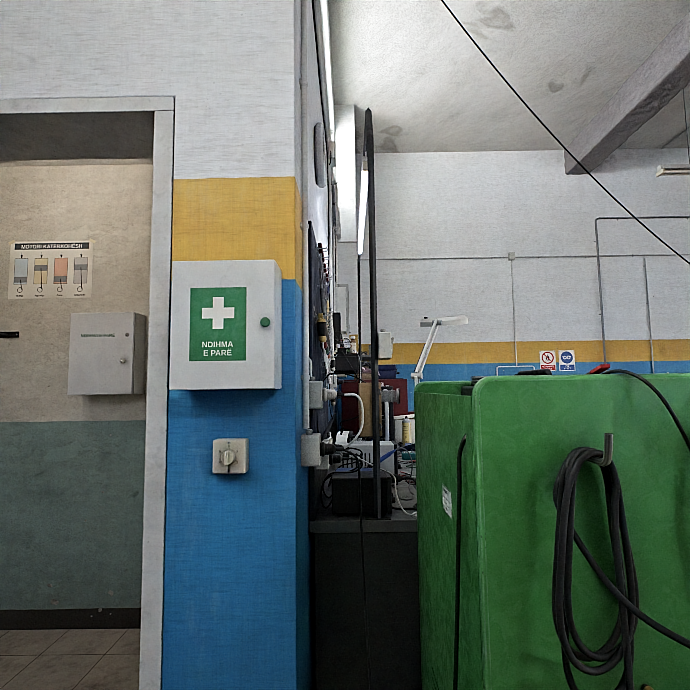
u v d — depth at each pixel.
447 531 0.896
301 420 1.282
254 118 1.227
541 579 0.657
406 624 1.387
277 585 1.114
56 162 2.802
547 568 0.658
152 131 1.328
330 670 1.377
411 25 3.968
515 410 0.680
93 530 2.633
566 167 6.043
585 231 6.007
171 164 1.215
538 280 5.950
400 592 1.396
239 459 1.102
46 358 2.730
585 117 5.374
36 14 1.260
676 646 0.647
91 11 1.260
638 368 5.833
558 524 0.618
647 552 0.659
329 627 1.388
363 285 5.960
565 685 0.643
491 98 4.993
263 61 1.243
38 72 1.244
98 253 2.788
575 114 5.312
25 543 2.629
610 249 5.982
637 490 0.668
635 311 5.902
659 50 4.226
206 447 1.146
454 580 0.841
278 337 1.119
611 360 5.845
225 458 1.076
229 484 1.137
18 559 2.621
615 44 4.224
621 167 6.086
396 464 1.892
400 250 6.001
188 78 1.240
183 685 1.093
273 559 1.119
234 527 1.127
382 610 1.392
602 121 5.190
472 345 5.876
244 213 1.203
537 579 0.657
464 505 0.757
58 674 2.172
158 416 1.152
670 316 5.893
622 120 4.854
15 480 2.663
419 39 4.130
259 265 1.077
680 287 5.928
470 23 3.956
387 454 1.833
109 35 1.253
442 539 0.948
